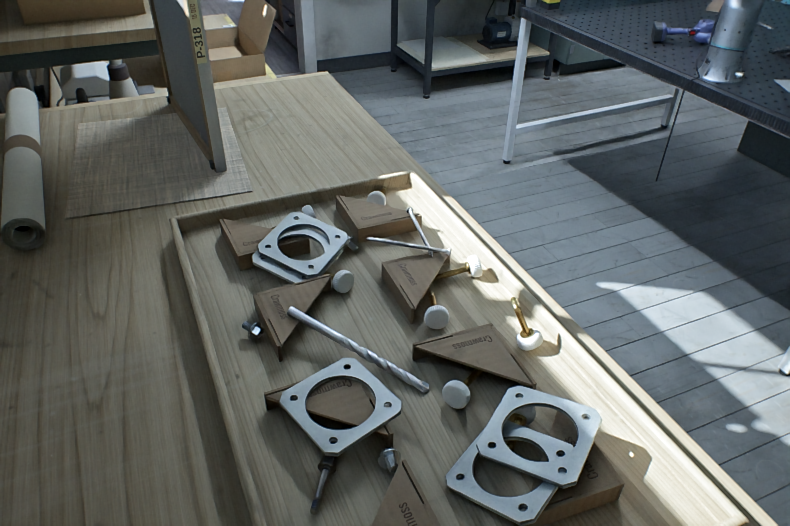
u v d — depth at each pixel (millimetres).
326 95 1089
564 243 2975
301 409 481
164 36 933
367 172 866
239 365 550
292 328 561
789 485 1930
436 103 4335
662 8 3100
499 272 646
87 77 1820
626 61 2556
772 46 2633
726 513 429
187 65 839
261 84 1125
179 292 648
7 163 785
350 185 779
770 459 2006
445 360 559
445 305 621
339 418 480
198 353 578
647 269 2820
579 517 438
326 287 632
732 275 2796
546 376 546
